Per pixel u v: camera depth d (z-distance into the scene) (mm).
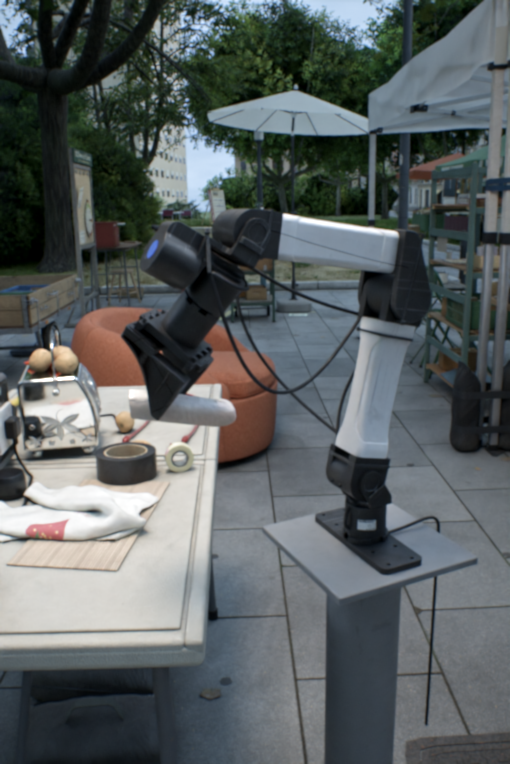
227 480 3163
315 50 32414
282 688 1785
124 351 3101
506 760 1521
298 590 2245
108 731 1499
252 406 3245
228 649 1950
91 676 1703
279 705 1723
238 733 1631
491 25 3046
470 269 3827
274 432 3818
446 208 4459
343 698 1061
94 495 1164
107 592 915
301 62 33602
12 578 953
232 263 862
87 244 7507
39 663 809
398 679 1807
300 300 8103
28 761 1439
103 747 1464
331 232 873
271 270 7259
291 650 1942
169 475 1314
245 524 2722
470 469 3229
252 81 33173
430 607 2131
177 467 1325
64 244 11262
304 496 2973
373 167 6005
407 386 4713
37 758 1442
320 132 8527
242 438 3255
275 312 8065
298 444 3619
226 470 3282
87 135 12369
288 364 5433
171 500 1202
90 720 1524
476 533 2602
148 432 1568
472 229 3772
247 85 31961
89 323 3296
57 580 946
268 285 10028
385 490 985
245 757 1557
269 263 7249
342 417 4059
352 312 996
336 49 32691
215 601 2081
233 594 2230
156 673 916
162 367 854
